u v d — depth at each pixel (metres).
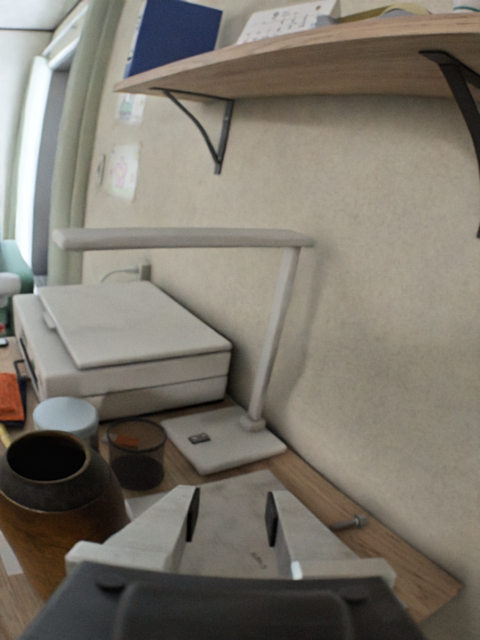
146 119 1.106
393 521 0.558
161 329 0.815
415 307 0.514
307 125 0.620
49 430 0.332
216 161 0.821
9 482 0.277
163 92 0.702
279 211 0.702
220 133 0.815
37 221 3.264
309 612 0.051
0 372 0.821
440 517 0.490
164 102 1.008
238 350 0.846
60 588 0.065
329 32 0.301
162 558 0.093
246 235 0.537
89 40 1.309
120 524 0.324
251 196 0.758
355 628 0.057
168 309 0.917
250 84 0.574
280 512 0.144
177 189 0.984
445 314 0.480
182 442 0.686
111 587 0.067
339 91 0.527
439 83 0.361
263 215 0.737
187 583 0.075
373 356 0.577
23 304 0.874
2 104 2.697
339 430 0.642
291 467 0.687
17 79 2.650
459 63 0.272
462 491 0.464
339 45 0.308
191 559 0.453
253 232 0.563
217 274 0.878
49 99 2.816
